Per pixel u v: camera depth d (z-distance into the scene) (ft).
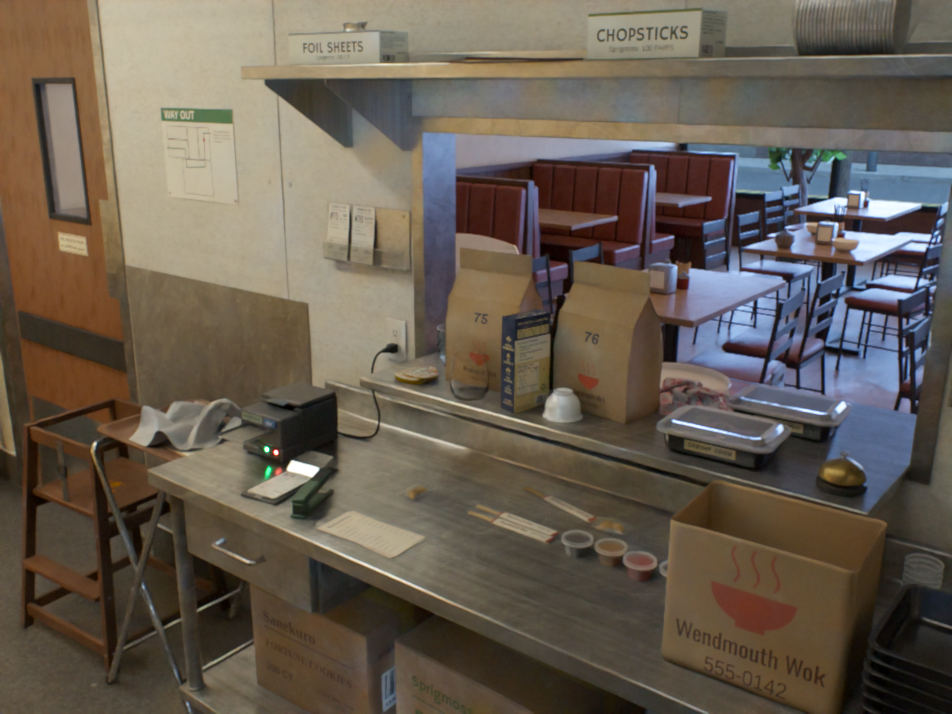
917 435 5.541
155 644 9.874
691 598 4.722
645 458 5.824
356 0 7.561
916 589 4.604
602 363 6.344
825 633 4.337
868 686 4.236
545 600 5.478
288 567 6.535
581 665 4.928
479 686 6.187
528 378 6.527
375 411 8.350
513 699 6.029
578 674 4.955
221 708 7.650
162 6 9.155
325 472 6.822
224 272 9.481
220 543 6.934
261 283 9.144
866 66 4.376
